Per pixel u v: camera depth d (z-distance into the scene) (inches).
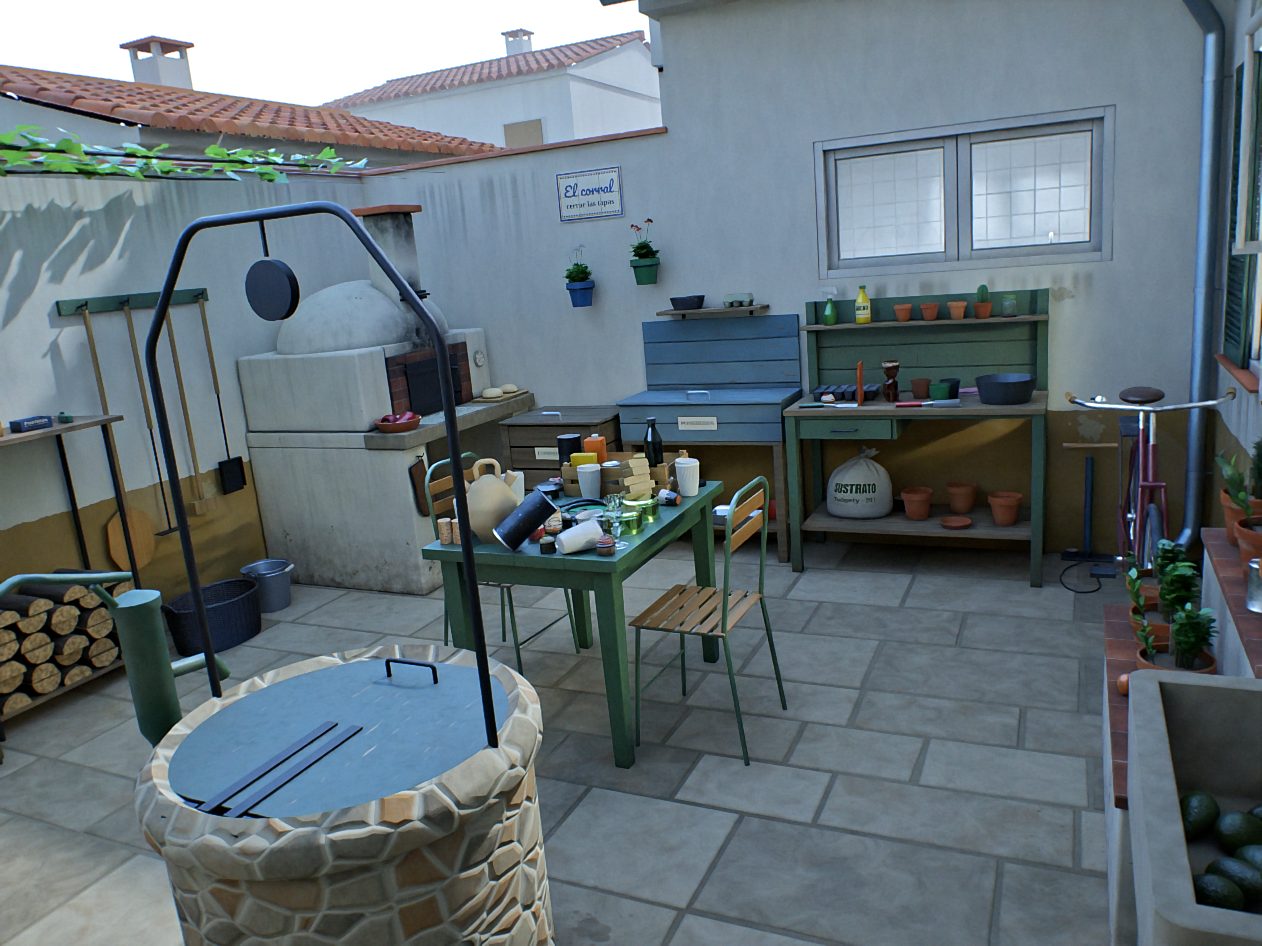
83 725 149.71
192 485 194.79
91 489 174.44
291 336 198.13
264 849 65.42
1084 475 184.42
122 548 177.63
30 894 107.20
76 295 170.91
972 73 175.59
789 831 107.44
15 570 161.84
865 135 186.35
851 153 190.28
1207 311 165.14
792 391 198.59
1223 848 64.71
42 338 165.36
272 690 90.01
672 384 215.58
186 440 193.19
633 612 177.72
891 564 191.21
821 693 139.60
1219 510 165.09
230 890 68.20
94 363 171.42
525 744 77.02
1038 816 105.94
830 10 183.17
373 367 194.39
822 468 205.05
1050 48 169.30
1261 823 64.04
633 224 204.99
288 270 72.48
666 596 133.35
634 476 137.65
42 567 166.18
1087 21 165.90
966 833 104.16
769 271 200.73
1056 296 178.77
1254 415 134.55
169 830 68.25
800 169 192.92
